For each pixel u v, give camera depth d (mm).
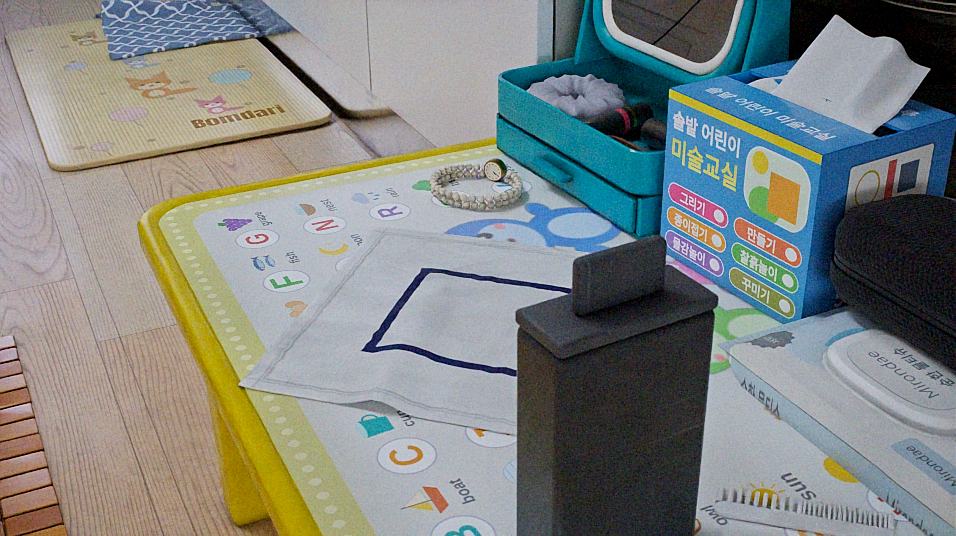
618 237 841
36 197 1592
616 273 471
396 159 971
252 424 640
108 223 1515
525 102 921
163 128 1779
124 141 1736
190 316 746
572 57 1038
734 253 752
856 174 685
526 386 487
